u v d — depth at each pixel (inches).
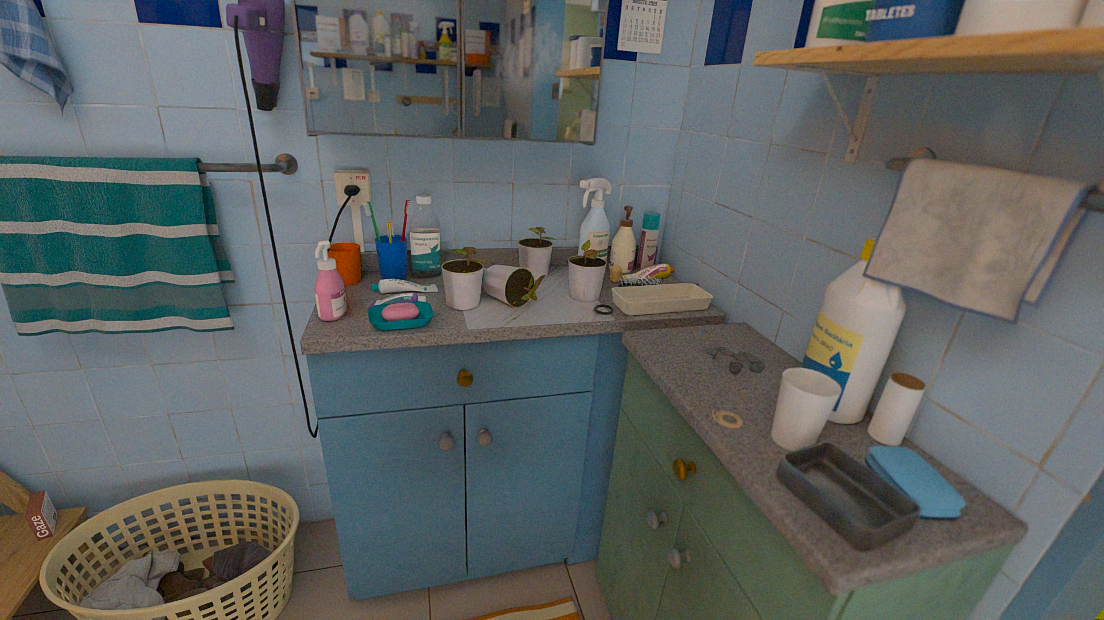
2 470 46.91
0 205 35.40
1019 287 19.94
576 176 49.85
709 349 36.63
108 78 36.75
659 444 35.35
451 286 39.62
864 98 29.63
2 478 45.60
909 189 24.05
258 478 54.85
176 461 51.39
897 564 20.03
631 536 41.12
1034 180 19.27
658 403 35.18
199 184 38.68
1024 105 21.76
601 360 44.93
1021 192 19.65
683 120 49.92
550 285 47.04
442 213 47.88
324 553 55.36
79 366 44.88
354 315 38.54
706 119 46.03
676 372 33.40
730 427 27.96
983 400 24.18
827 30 26.58
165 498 49.69
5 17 31.73
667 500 34.57
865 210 30.20
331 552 55.55
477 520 46.96
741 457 25.66
